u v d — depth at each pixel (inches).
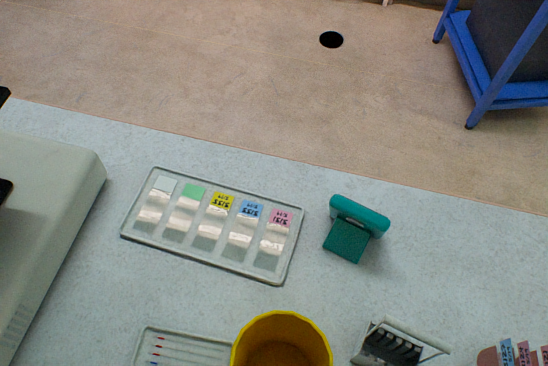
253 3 74.06
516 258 19.49
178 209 20.48
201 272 19.10
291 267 19.23
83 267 19.18
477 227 20.24
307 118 61.95
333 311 18.29
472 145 59.78
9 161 19.01
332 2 74.29
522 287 18.84
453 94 64.29
